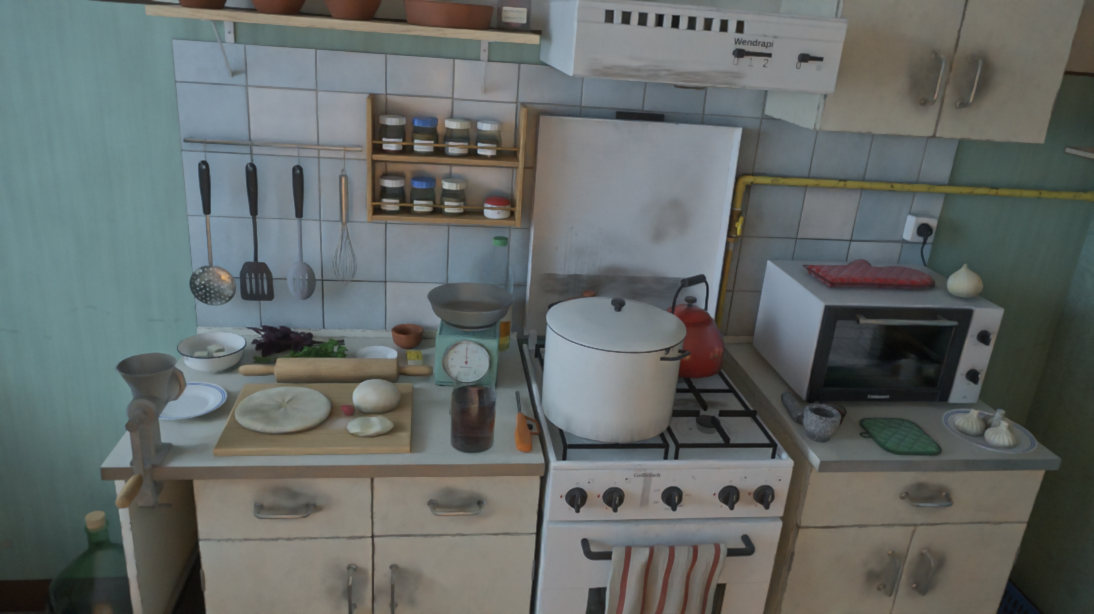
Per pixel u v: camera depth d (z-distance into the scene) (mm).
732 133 1906
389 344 1943
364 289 1928
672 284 2014
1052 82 1668
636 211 1937
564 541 1544
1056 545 2240
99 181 1764
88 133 1725
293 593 1543
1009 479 1688
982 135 1690
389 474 1445
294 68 1725
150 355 1411
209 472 1394
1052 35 1631
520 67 1790
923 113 1654
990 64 1635
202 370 1698
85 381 1926
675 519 1582
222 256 1852
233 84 1721
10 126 1699
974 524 1721
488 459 1481
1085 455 2149
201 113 1732
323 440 1470
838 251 2067
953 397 1824
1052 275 2195
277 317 1923
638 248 1969
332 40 1725
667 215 1952
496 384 1780
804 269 1931
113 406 1959
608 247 1957
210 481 1431
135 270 1846
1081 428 2164
